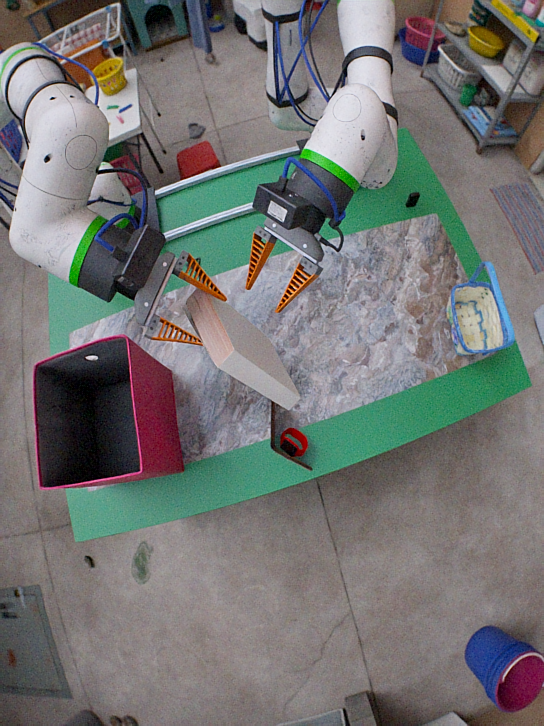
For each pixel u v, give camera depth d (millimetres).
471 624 1381
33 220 362
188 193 1102
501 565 1441
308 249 500
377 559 1512
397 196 1051
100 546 1595
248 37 2520
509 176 1989
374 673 1366
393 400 899
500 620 1366
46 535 1618
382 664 1375
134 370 687
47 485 647
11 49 413
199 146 1860
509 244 1858
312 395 916
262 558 1549
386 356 927
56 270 409
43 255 391
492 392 883
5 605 1555
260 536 1575
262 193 415
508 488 1533
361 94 395
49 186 343
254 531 1582
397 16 2181
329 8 2624
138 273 375
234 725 1331
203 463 892
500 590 1408
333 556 1531
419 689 1319
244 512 1607
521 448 1574
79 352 704
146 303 463
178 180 2103
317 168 443
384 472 1608
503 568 1435
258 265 553
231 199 1082
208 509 863
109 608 1513
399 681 1342
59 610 1512
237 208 1048
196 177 1095
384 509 1567
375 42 480
